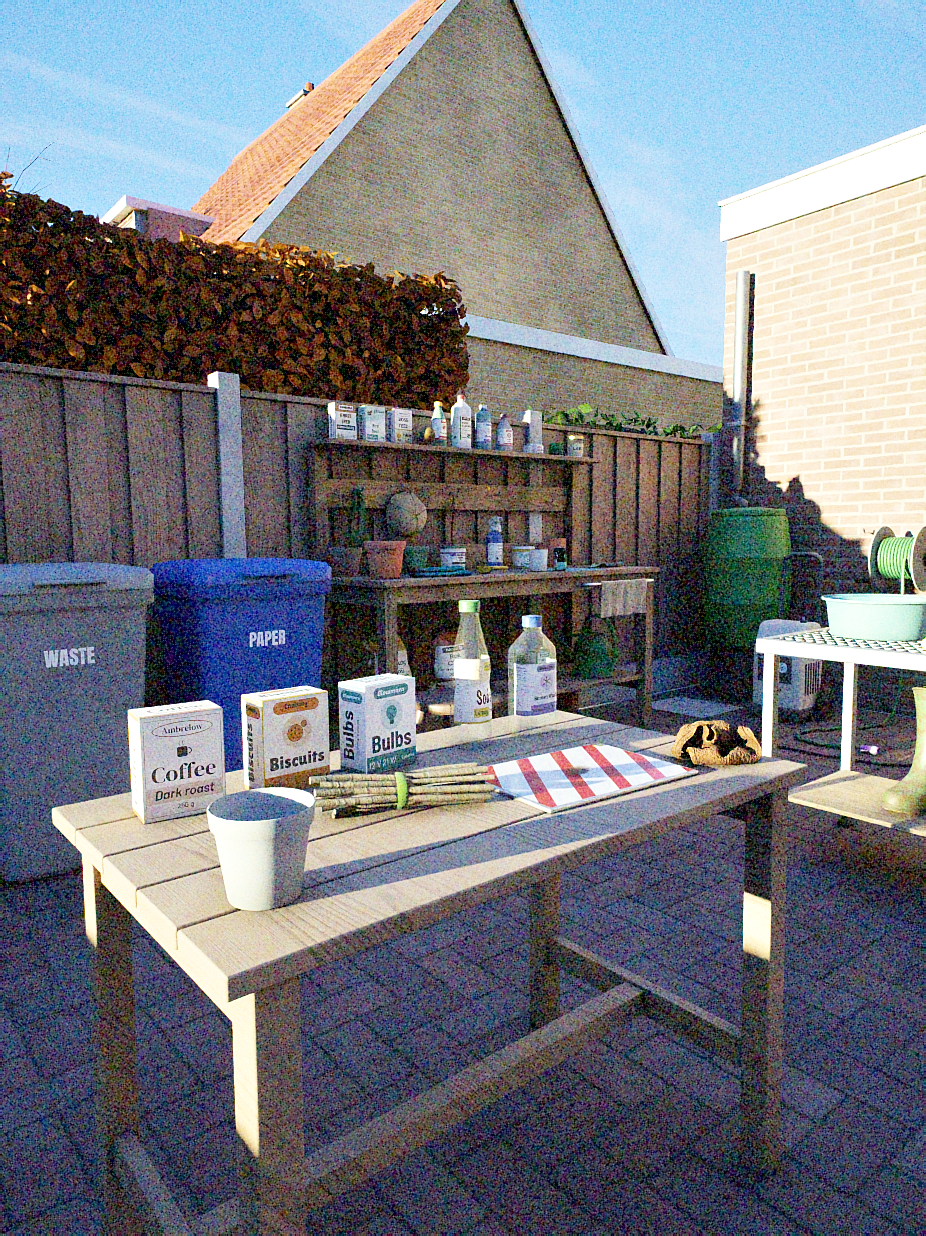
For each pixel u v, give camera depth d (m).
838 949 1.907
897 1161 1.273
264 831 0.733
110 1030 1.061
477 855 0.879
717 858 2.435
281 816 0.822
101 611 2.316
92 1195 1.224
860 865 2.380
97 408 2.838
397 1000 1.715
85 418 2.816
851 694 2.643
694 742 1.234
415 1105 1.129
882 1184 1.230
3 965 1.876
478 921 2.054
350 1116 1.374
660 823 0.989
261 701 1.065
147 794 0.984
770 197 4.776
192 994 1.743
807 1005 1.684
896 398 4.345
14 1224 1.179
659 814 1.002
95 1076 1.084
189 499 3.062
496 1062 1.218
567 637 4.345
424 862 0.862
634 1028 1.608
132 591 2.346
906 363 4.298
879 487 4.443
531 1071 1.238
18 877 2.285
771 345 4.859
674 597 5.034
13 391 2.674
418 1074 1.477
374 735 1.176
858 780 2.533
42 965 1.873
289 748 1.095
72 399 2.786
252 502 3.221
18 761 2.237
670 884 2.259
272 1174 0.698
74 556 2.825
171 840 0.939
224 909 0.759
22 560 2.725
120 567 2.353
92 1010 1.074
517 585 3.391
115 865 0.865
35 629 2.215
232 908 0.761
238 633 2.591
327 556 3.353
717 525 4.663
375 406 3.372
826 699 4.178
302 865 0.777
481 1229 1.153
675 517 4.982
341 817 1.002
